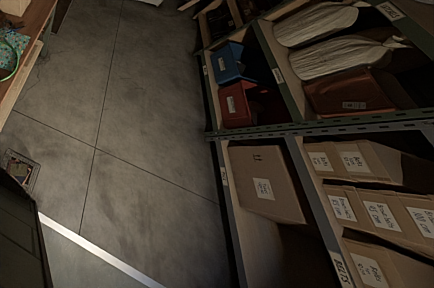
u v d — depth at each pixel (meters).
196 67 1.681
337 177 0.727
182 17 2.087
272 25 1.239
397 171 0.632
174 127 1.363
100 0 2.275
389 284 0.561
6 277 0.383
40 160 1.235
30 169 1.194
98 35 1.921
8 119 1.399
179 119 1.398
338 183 0.756
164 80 1.600
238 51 1.485
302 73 0.981
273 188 0.897
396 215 0.591
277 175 0.900
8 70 0.683
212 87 1.432
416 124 0.601
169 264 0.952
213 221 1.051
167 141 1.305
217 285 0.910
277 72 1.035
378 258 0.589
